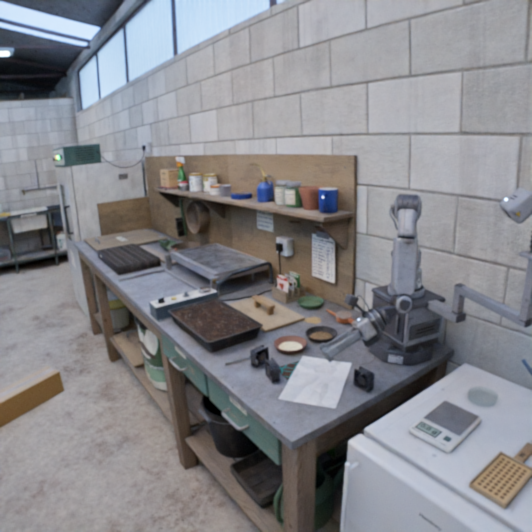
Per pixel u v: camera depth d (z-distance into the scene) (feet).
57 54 18.047
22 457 6.750
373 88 4.808
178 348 5.122
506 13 3.333
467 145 3.993
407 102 4.465
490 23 3.472
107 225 11.463
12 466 6.518
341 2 4.863
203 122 8.512
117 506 5.797
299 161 6.140
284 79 6.123
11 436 7.295
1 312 13.598
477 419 3.329
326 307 6.003
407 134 4.591
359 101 5.040
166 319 5.793
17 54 18.203
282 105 6.296
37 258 18.635
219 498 5.993
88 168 11.011
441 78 4.043
